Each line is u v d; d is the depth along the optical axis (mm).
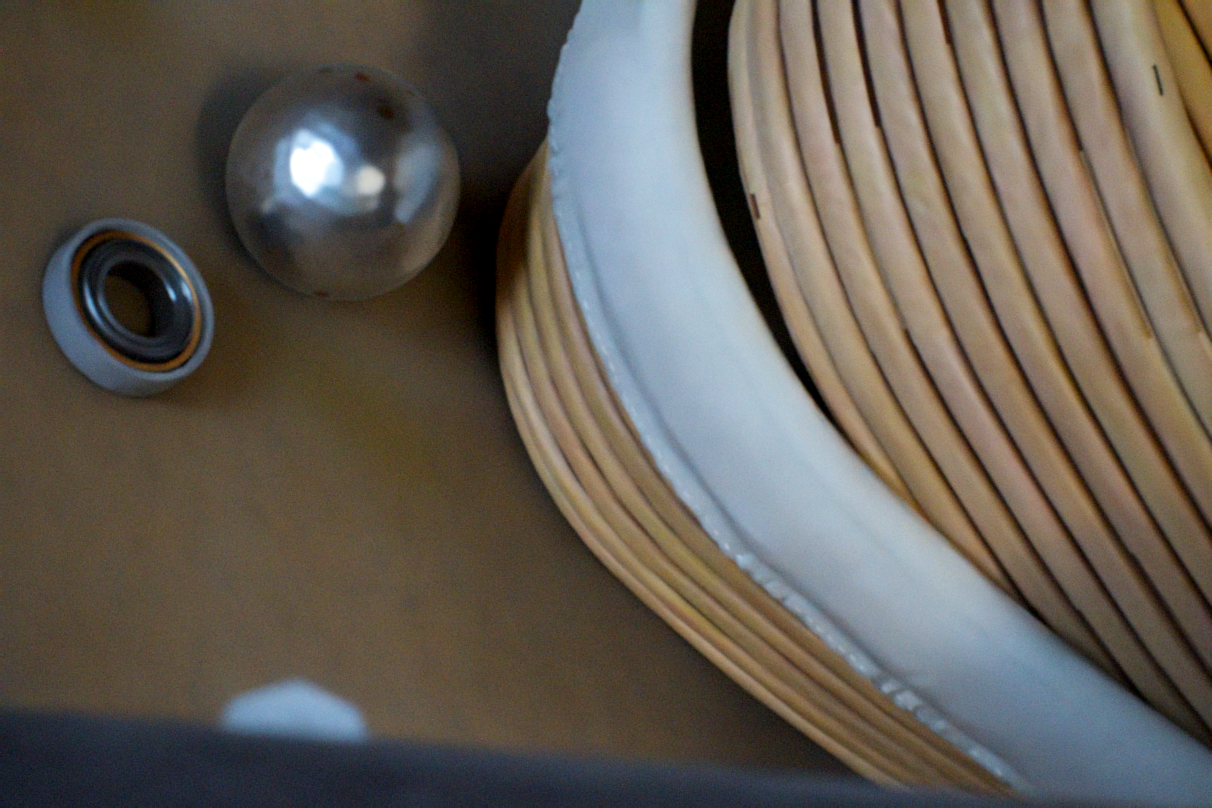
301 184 534
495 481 582
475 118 621
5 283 522
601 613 586
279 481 545
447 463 575
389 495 562
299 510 546
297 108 539
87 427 521
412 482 567
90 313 522
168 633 515
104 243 529
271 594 533
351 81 542
